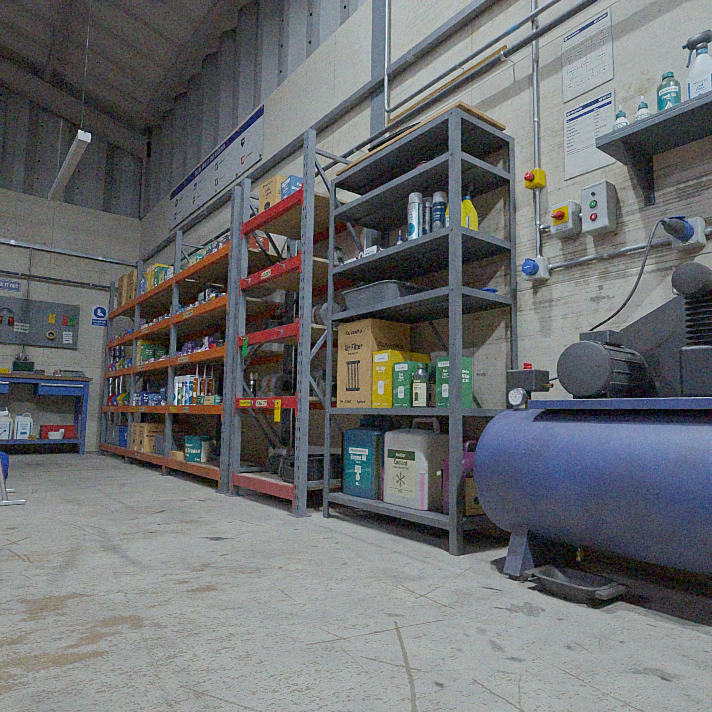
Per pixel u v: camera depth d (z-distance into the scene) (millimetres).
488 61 2477
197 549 2040
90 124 7106
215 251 3957
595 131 2117
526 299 2317
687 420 1418
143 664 1104
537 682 1059
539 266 2213
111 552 1974
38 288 6690
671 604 1523
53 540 2140
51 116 7019
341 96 3626
